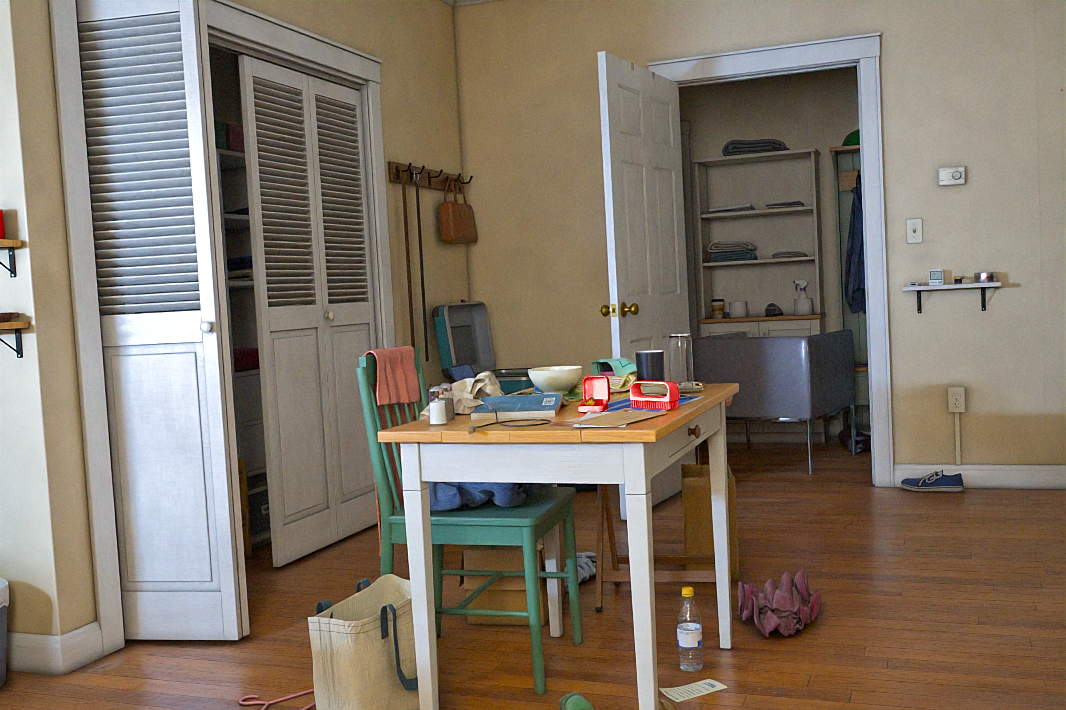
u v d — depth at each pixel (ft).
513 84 18.526
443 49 18.386
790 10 16.801
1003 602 10.630
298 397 14.055
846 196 21.986
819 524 14.437
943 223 16.230
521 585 10.636
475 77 18.768
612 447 7.061
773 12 16.895
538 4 18.263
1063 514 14.250
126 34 10.449
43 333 9.948
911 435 16.612
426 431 7.398
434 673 7.720
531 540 8.801
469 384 8.429
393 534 9.195
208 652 10.415
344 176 15.360
